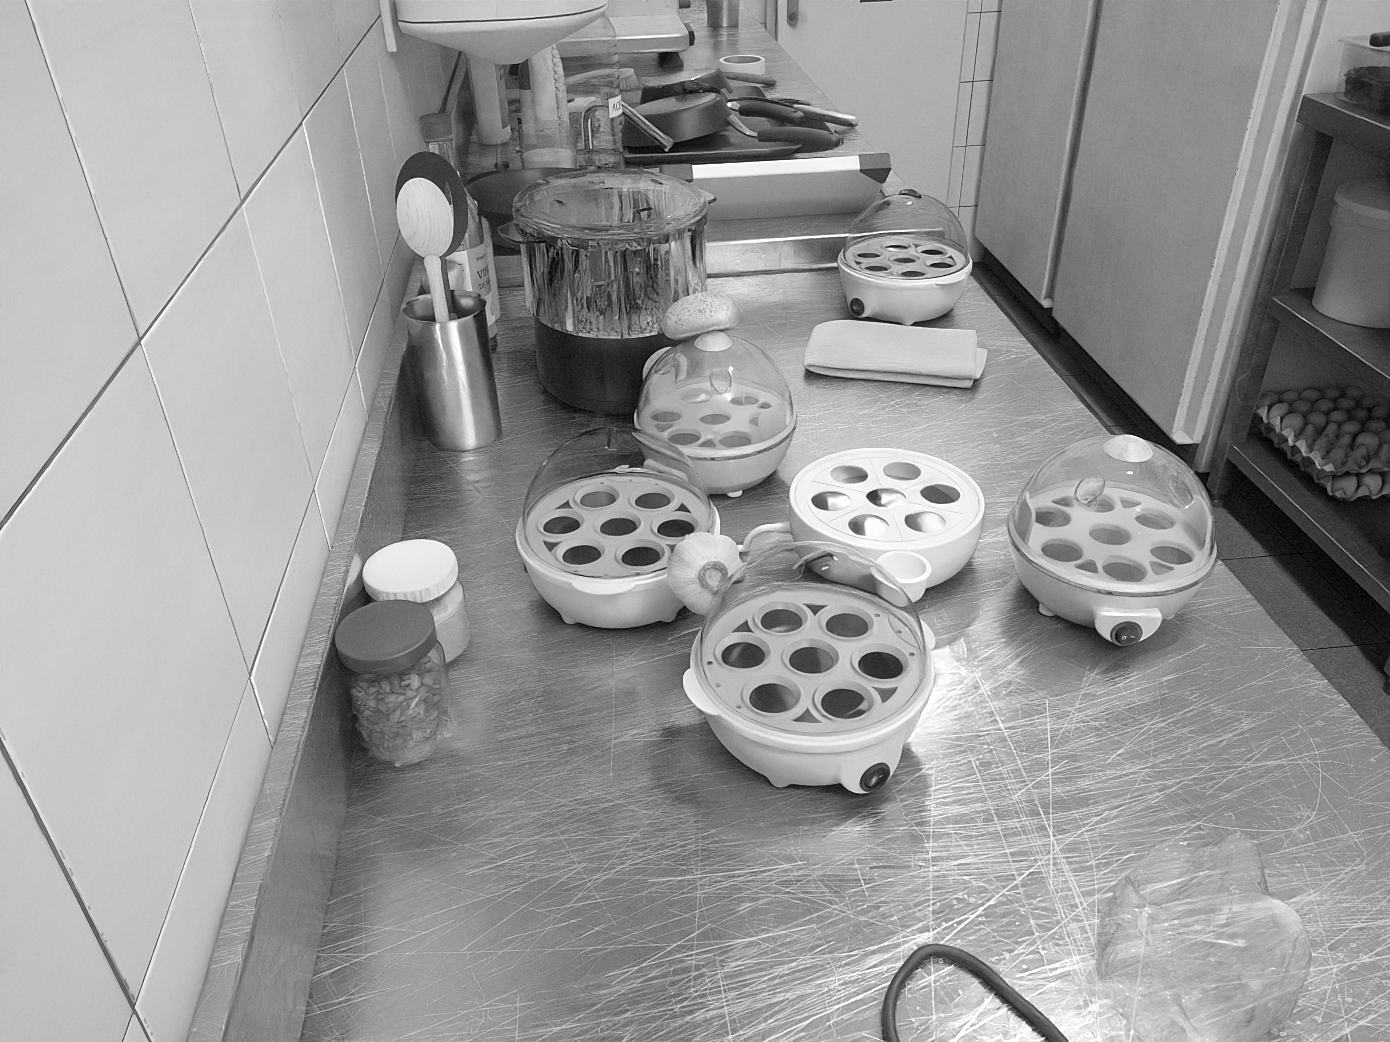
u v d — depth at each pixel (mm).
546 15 1238
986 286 3696
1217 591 895
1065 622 866
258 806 595
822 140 1781
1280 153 2215
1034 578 848
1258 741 756
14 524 385
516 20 1232
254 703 618
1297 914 642
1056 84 3034
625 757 755
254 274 681
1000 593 898
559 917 649
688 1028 590
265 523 662
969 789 725
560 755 758
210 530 571
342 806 708
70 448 430
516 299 1444
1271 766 737
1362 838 686
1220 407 2505
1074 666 823
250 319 666
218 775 555
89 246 460
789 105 1942
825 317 1373
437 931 644
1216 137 2302
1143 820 701
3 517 379
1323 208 2270
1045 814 706
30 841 379
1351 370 2049
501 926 645
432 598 802
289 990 576
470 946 635
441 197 972
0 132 399
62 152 444
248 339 659
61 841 400
